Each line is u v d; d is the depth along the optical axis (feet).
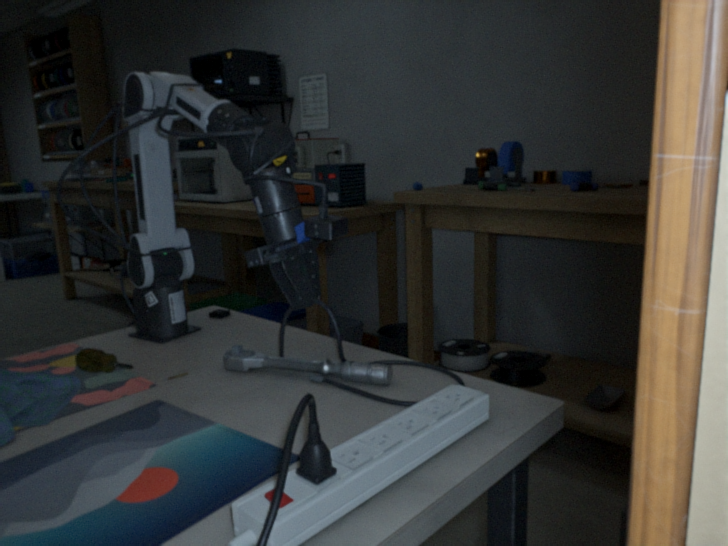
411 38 8.671
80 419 2.357
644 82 6.641
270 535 1.470
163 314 3.300
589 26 6.937
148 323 3.339
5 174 21.681
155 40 13.422
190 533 1.625
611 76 6.869
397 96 9.034
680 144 0.327
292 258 2.538
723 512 0.346
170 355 3.067
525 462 2.375
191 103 2.741
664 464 0.365
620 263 7.181
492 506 2.418
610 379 6.899
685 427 0.354
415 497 1.752
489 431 2.135
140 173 3.152
